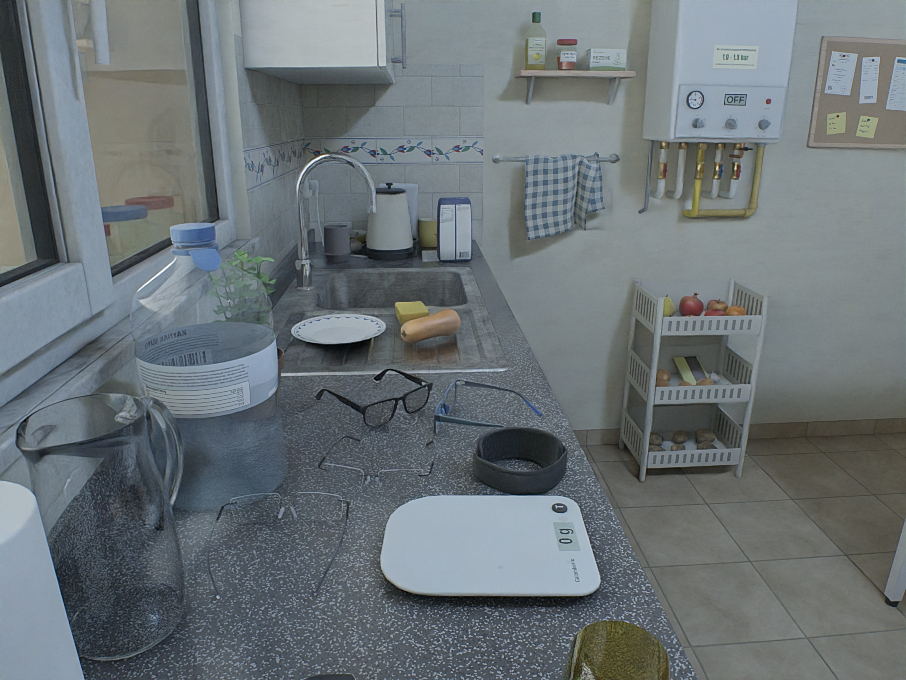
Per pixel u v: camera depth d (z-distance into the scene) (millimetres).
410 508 744
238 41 1440
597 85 2330
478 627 591
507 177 2417
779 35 2034
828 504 2346
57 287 707
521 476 769
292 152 2088
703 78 2065
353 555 691
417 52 2260
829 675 1606
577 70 2309
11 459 575
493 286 1790
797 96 2380
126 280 933
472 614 607
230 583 646
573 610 611
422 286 1975
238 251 975
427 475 847
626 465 2634
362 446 922
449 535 695
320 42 1481
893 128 2421
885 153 2466
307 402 1064
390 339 1378
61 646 394
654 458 2481
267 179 1723
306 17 1462
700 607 1855
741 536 2174
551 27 2258
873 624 1770
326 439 942
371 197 1681
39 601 373
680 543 2143
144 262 1033
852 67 2340
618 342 2655
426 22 2230
